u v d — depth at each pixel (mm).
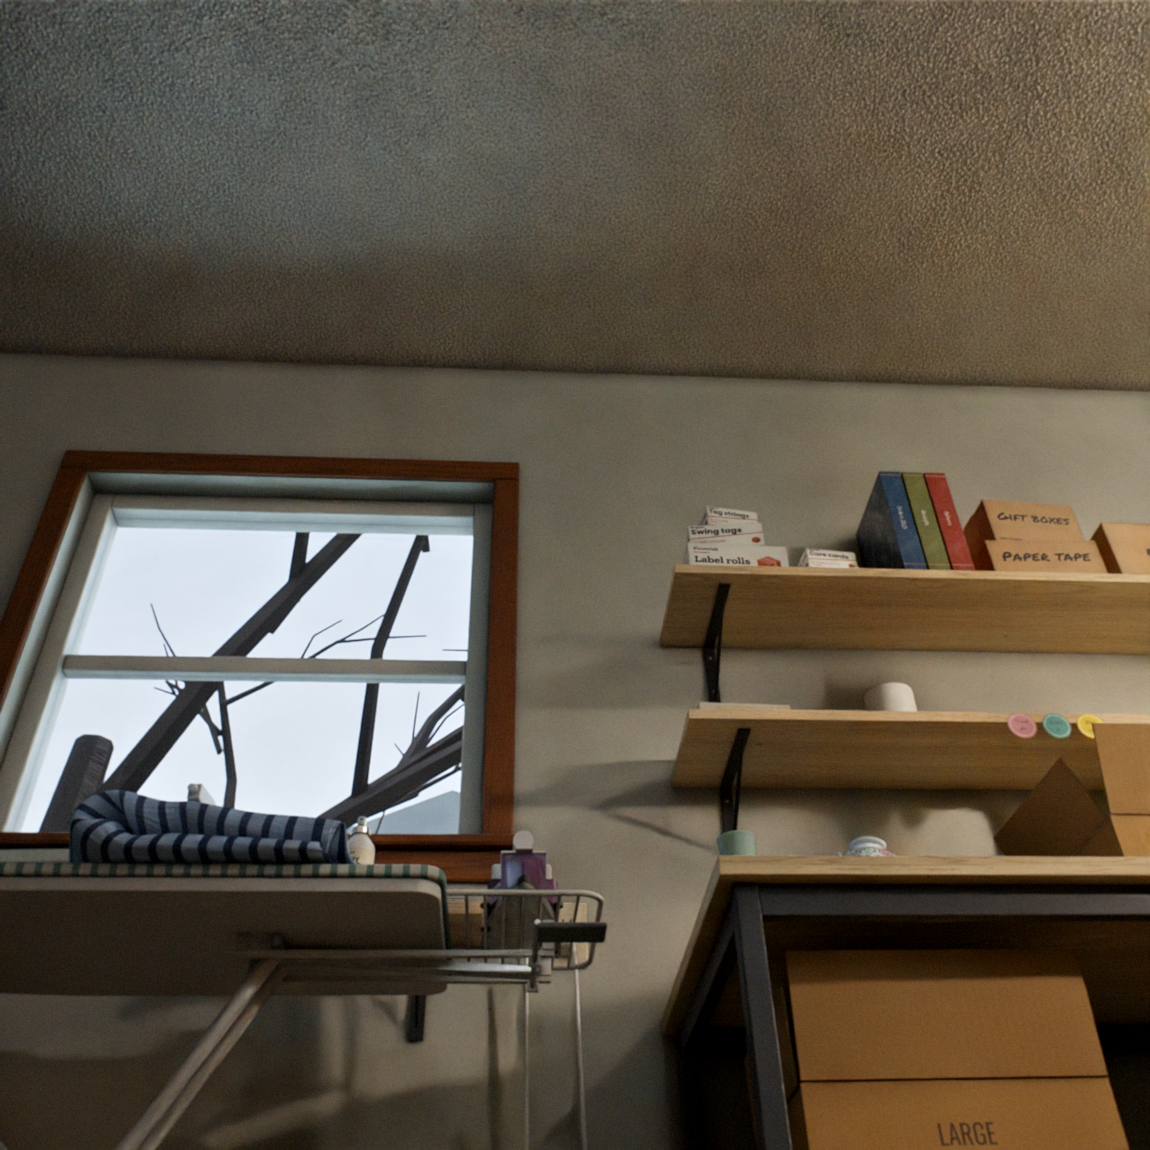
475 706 2250
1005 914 1361
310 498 2578
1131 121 2344
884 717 1934
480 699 2262
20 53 2169
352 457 2577
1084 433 2803
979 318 2726
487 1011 1809
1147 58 2241
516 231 2503
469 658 2323
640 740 2151
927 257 2587
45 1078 1702
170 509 2529
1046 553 2247
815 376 2852
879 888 1371
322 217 2462
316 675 2301
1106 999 1728
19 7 2103
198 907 1395
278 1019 1779
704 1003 1571
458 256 2548
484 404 2721
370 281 2593
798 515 2557
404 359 2771
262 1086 1715
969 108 2311
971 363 2834
